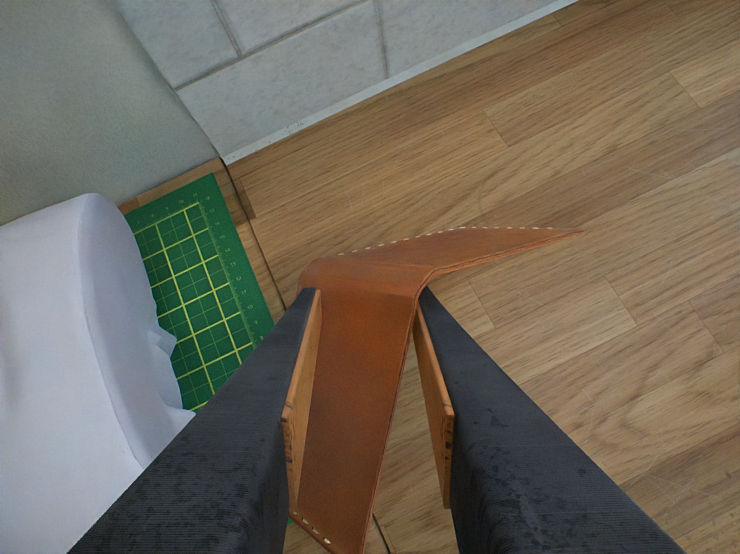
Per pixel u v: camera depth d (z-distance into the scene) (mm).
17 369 232
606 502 61
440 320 120
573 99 419
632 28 434
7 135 345
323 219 415
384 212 410
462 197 405
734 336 346
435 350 106
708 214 375
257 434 77
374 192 416
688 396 338
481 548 63
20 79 315
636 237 377
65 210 278
